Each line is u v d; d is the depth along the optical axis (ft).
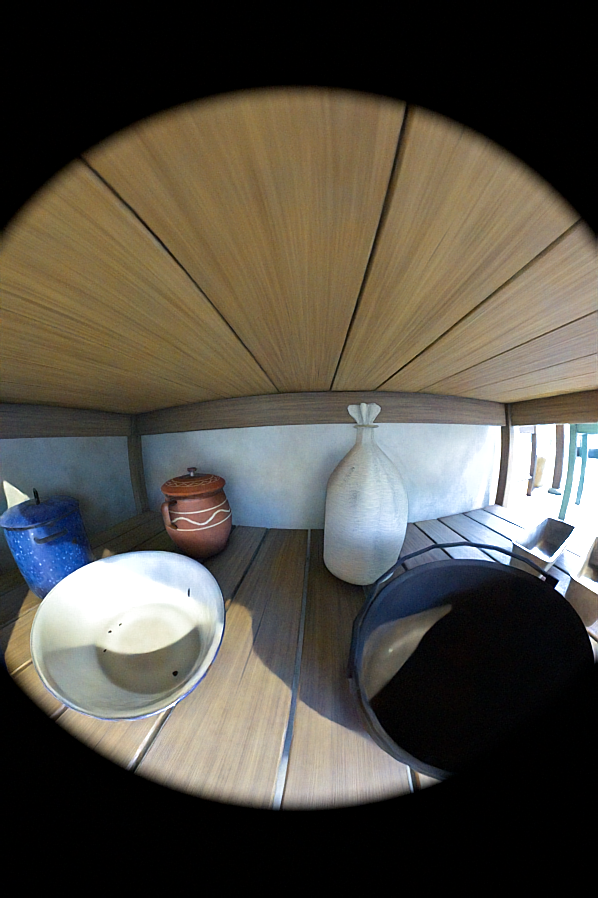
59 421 0.894
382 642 0.466
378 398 1.793
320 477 2.236
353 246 0.265
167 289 0.344
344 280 0.405
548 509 1.386
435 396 1.710
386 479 1.011
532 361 0.439
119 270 0.181
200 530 1.257
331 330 0.721
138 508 2.179
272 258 0.318
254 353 0.936
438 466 2.055
